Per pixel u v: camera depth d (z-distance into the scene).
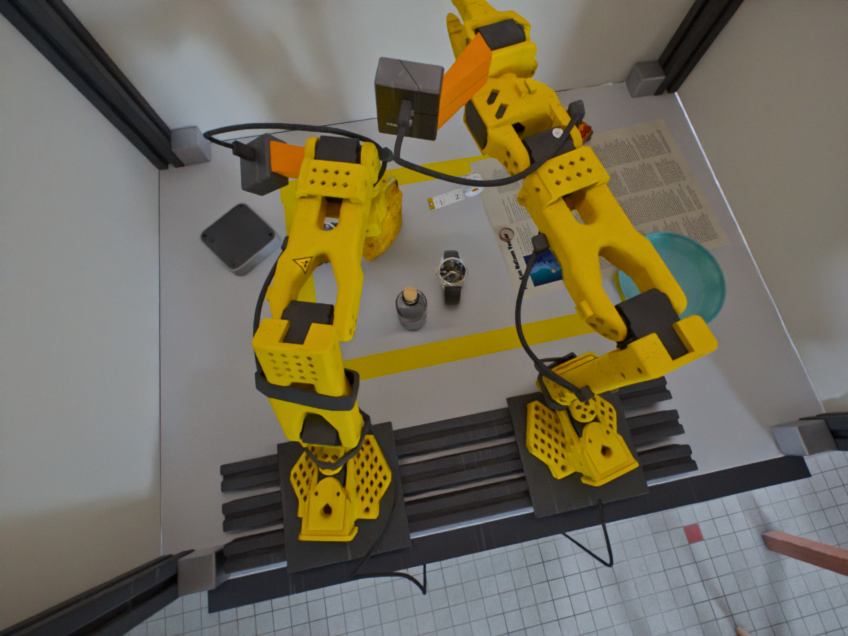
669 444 0.491
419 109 0.250
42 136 0.392
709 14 0.520
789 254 0.512
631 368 0.242
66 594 0.331
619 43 0.581
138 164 0.544
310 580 0.446
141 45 0.456
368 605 1.109
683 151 0.615
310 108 0.584
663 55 0.609
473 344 0.523
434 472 0.454
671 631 1.102
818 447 0.457
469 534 0.462
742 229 0.573
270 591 0.442
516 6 0.498
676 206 0.587
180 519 0.459
